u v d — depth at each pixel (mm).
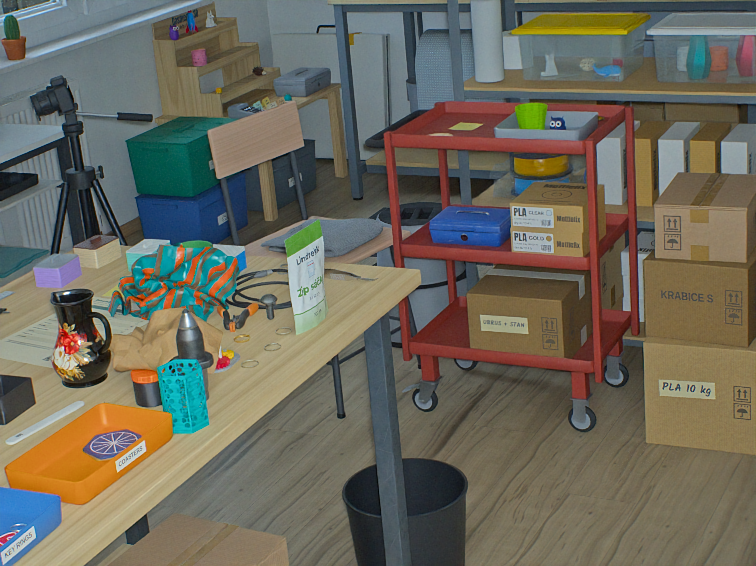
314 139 7036
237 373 2377
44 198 5502
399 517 2899
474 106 4247
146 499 2012
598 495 3716
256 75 6535
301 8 6996
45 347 2561
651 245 4461
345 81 6198
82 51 5826
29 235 5448
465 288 4741
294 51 6979
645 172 4284
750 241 3771
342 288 2715
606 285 4525
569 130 3802
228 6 6765
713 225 3737
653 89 4088
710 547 3434
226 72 6714
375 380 2804
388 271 2782
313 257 2526
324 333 2510
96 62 5912
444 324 4377
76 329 2349
